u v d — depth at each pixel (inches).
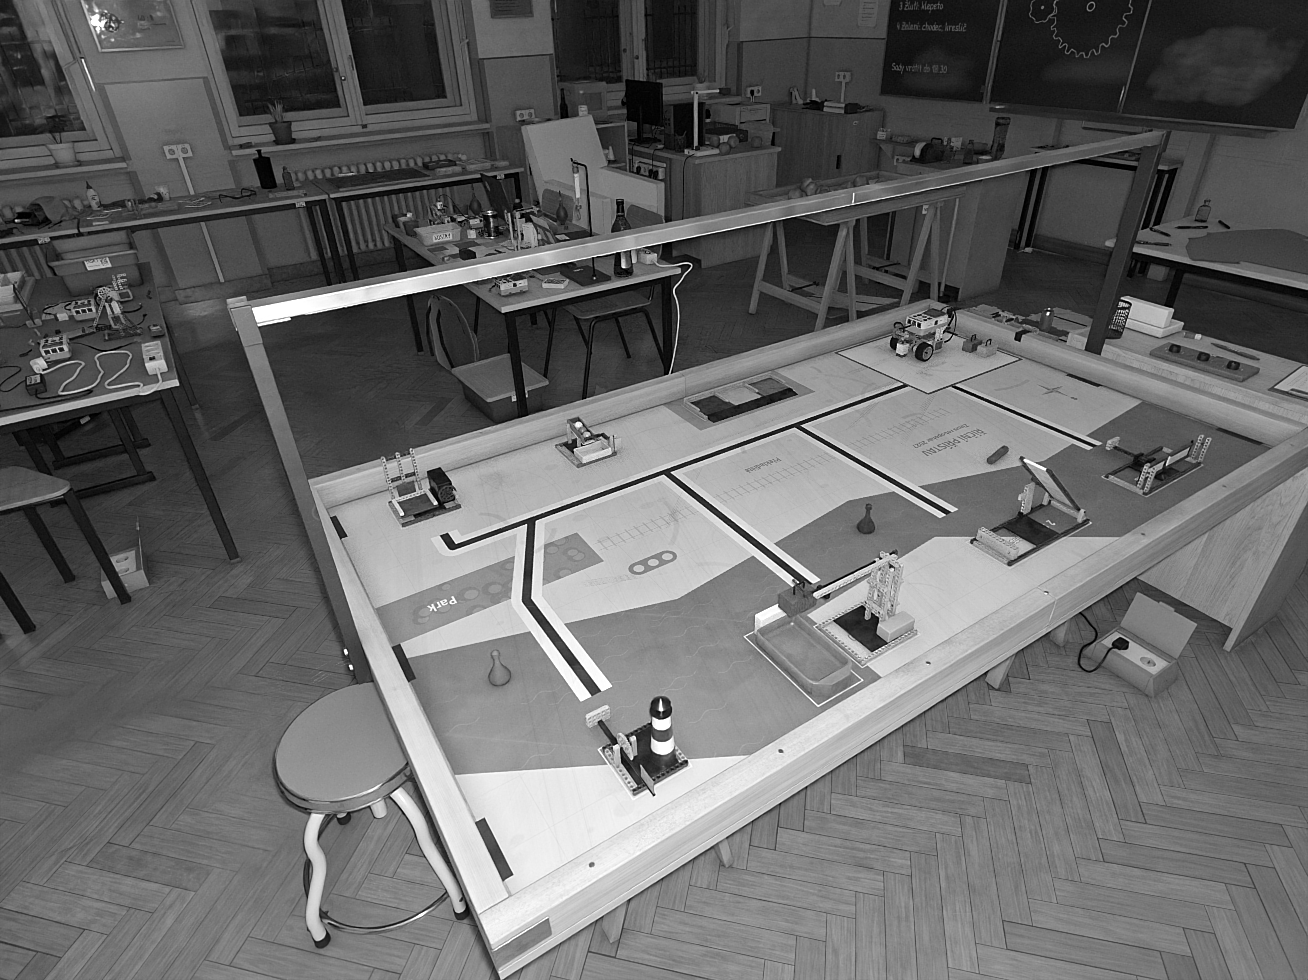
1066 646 88.80
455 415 144.16
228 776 77.08
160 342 98.30
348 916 64.76
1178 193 187.52
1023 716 80.43
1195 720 79.33
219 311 199.46
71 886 67.76
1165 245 126.09
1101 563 54.48
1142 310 90.10
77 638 95.05
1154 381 79.67
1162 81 181.00
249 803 74.36
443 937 63.06
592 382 154.89
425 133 218.01
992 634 48.80
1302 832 68.55
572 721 47.06
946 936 61.92
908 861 67.37
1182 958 59.99
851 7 254.45
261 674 88.90
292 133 208.69
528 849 39.99
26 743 81.40
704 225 49.77
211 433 140.93
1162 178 184.87
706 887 65.95
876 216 263.84
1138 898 64.04
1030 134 216.77
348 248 192.33
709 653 51.61
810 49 274.76
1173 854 67.18
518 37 221.45
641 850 37.09
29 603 101.09
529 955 35.69
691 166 208.23
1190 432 75.05
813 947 61.52
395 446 134.58
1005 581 56.97
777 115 276.21
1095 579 53.80
